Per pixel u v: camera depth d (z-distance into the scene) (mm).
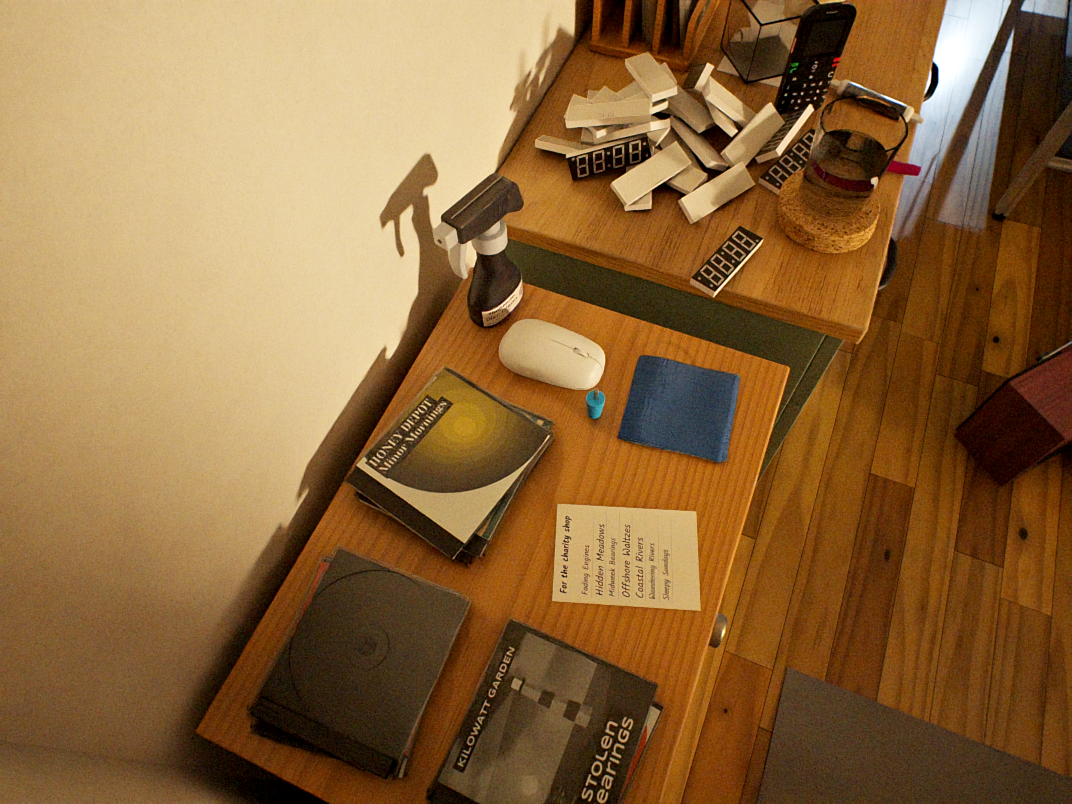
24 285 330
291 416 587
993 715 1306
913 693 1328
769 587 1433
